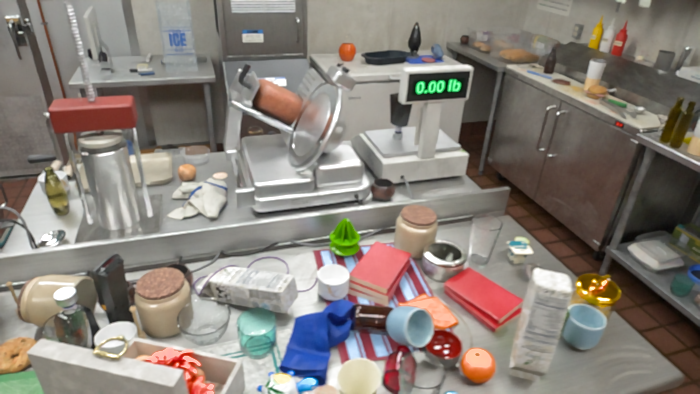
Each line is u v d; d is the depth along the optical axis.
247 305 1.190
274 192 1.553
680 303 2.316
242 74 1.657
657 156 2.536
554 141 3.027
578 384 1.057
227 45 2.998
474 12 4.013
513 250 1.397
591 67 2.826
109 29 3.248
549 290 0.932
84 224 1.481
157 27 3.332
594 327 1.162
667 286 2.424
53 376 0.746
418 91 1.631
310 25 3.649
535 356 0.990
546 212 3.432
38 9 3.069
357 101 3.339
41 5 3.063
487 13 4.055
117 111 1.307
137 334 1.056
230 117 1.705
